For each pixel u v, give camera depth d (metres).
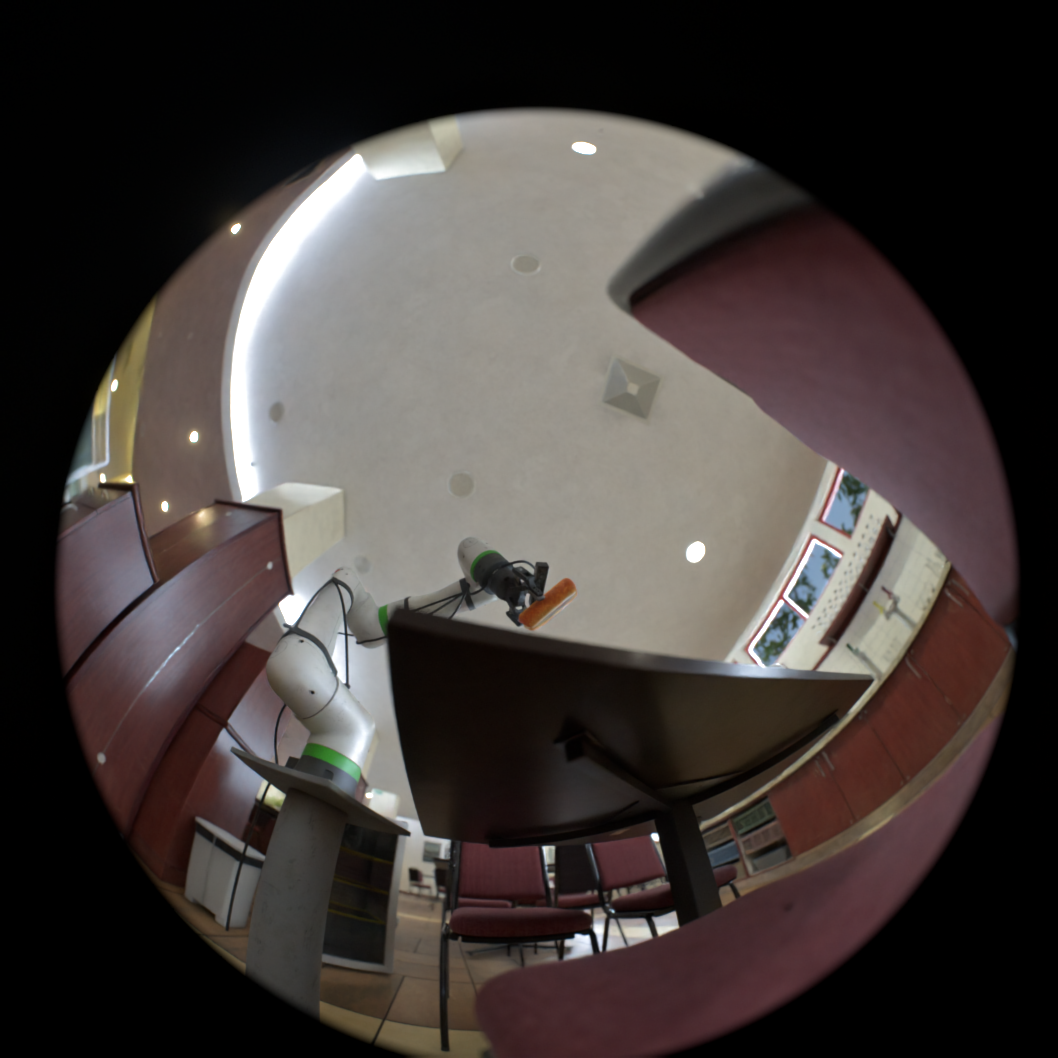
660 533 2.361
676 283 0.094
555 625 2.819
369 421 1.724
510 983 0.064
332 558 2.294
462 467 2.002
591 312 1.399
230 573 0.893
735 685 0.289
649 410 1.798
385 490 2.032
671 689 0.276
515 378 1.676
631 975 0.054
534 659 0.239
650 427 1.886
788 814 1.230
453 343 1.490
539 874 0.783
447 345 1.493
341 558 2.303
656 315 0.149
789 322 0.057
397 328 1.355
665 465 2.046
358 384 1.548
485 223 0.884
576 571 2.519
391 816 4.987
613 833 0.686
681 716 0.309
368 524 2.165
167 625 0.483
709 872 0.344
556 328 1.474
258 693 0.950
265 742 0.957
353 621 0.760
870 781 0.699
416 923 1.388
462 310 1.348
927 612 0.606
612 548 2.419
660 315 0.145
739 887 1.222
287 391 1.423
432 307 1.302
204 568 0.701
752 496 2.173
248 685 0.887
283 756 4.560
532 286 1.272
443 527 2.241
